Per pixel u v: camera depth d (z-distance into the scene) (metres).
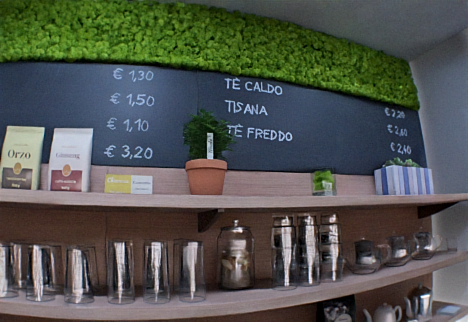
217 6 1.083
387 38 1.214
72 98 0.896
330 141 1.141
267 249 0.993
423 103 1.324
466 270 1.020
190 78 1.023
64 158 0.741
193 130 0.831
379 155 1.210
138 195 0.648
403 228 1.191
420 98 1.342
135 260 0.870
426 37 1.148
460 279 1.043
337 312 0.848
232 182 1.001
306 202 0.760
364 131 1.208
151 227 0.903
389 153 1.232
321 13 1.098
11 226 0.778
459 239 1.084
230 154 1.012
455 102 1.123
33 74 0.869
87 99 0.910
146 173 0.928
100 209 0.761
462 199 0.985
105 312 0.580
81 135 0.787
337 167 1.128
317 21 1.154
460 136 1.106
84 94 0.910
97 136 0.900
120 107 0.937
